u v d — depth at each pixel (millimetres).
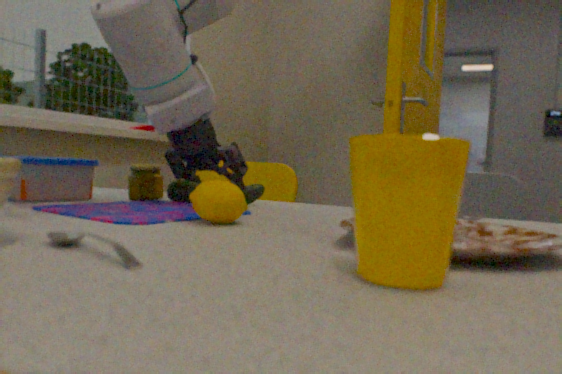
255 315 257
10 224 532
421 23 1919
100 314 248
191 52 2187
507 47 5029
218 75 2416
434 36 2268
